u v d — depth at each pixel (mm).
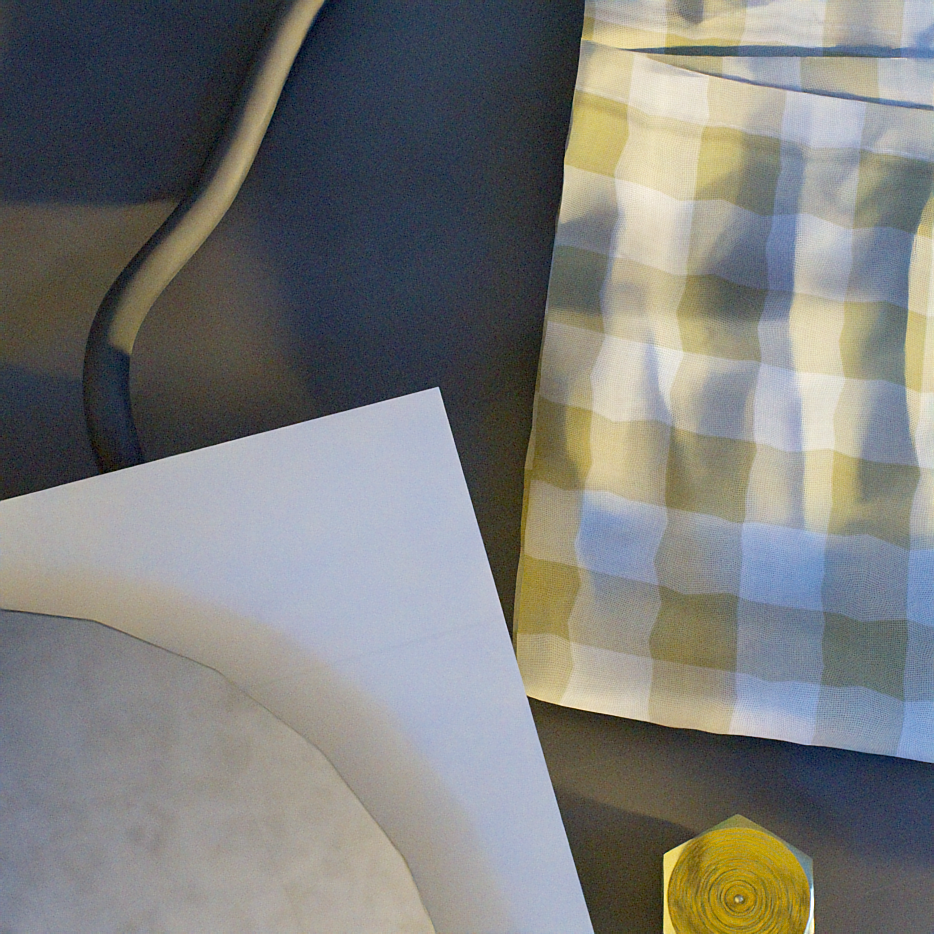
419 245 406
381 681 330
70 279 405
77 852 310
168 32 417
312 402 399
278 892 309
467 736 328
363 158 410
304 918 308
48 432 398
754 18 413
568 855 324
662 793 382
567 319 394
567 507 387
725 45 412
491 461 396
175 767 313
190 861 310
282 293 404
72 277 405
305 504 337
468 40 416
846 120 406
